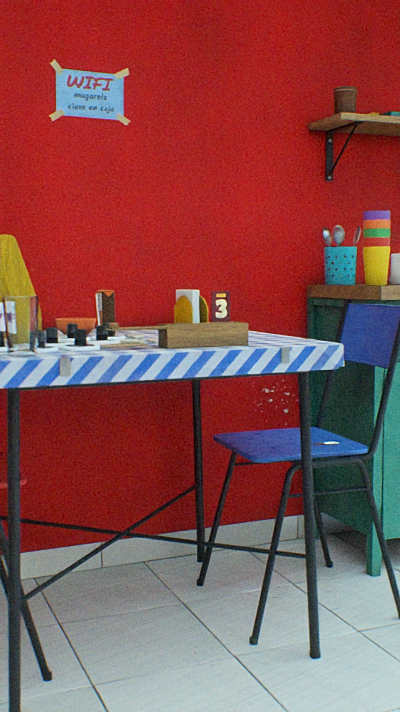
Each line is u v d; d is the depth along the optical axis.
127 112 2.405
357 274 2.756
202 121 2.496
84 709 1.689
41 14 2.286
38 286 2.352
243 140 2.553
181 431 2.563
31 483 2.397
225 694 1.745
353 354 2.311
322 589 2.319
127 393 2.484
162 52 2.429
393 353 2.088
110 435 2.476
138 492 2.527
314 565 1.884
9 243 2.051
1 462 1.962
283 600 2.244
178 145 2.474
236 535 2.668
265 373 1.803
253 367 1.722
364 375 2.422
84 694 1.750
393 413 2.383
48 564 2.436
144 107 2.423
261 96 2.563
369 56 2.697
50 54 2.305
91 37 2.345
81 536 2.470
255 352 1.722
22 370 1.535
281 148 2.606
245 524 2.677
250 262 2.601
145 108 2.424
